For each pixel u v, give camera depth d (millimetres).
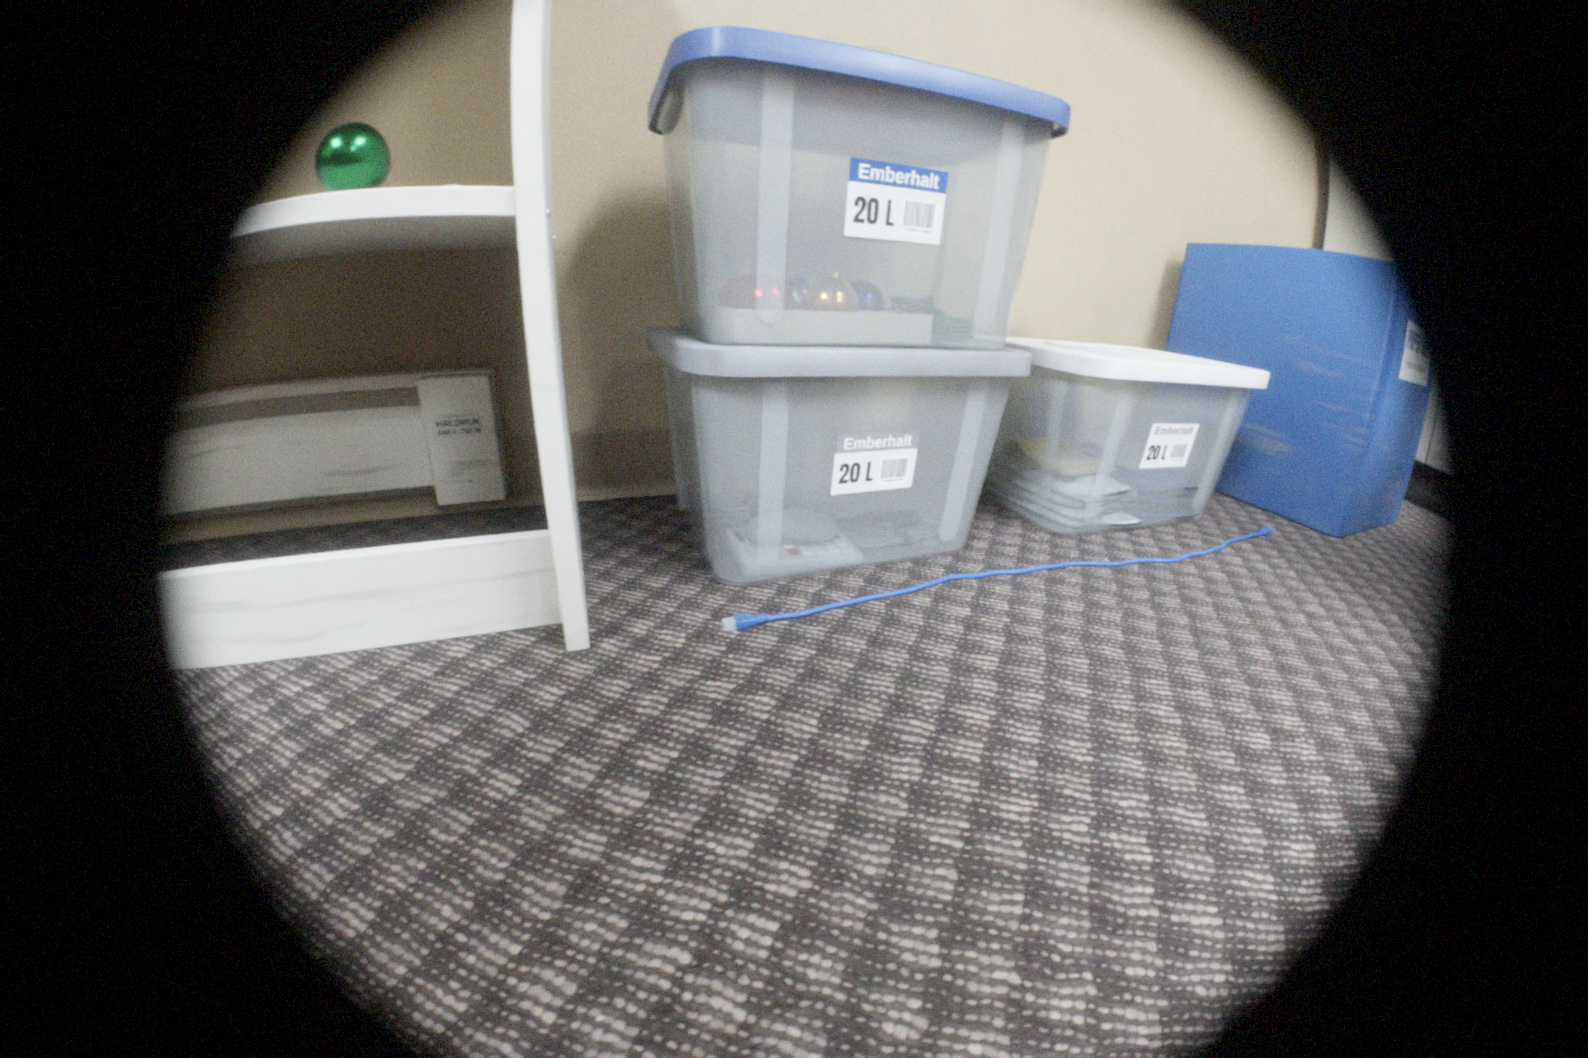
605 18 601
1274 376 907
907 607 583
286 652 434
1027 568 672
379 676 430
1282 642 545
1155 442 756
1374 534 879
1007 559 705
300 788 318
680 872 301
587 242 701
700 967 254
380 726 380
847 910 286
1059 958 261
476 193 340
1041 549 740
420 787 336
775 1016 235
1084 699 457
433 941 248
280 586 414
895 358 534
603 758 375
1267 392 923
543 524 733
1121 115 903
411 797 328
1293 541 821
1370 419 767
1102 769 384
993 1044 224
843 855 318
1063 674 488
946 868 311
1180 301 1055
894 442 594
